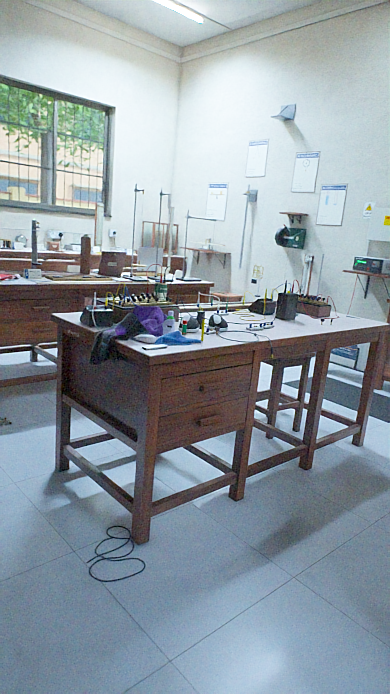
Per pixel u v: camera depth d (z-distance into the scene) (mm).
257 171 5620
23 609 1540
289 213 5177
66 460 2399
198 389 1908
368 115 4553
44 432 2811
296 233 5285
